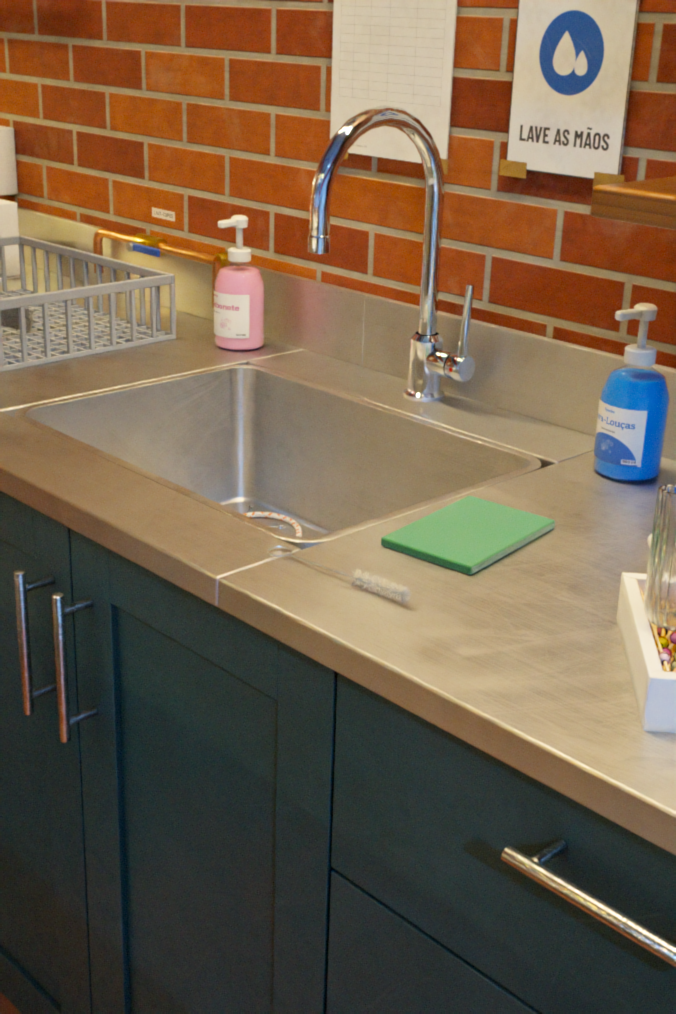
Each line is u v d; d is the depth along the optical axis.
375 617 1.042
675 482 1.368
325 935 1.147
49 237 2.275
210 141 1.914
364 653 0.985
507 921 0.966
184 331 1.922
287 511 1.767
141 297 1.903
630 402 1.328
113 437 1.640
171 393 1.685
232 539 1.184
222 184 1.917
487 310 1.600
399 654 0.984
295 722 1.104
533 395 1.559
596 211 1.153
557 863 0.913
